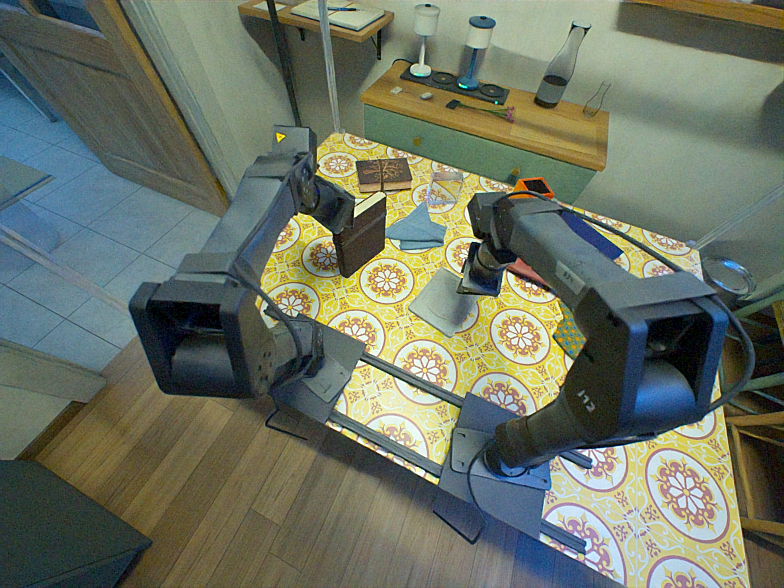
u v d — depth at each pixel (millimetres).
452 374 668
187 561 984
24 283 1503
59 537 811
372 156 1084
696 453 607
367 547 1027
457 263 839
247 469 1130
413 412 621
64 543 800
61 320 1408
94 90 1324
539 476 532
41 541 768
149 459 1130
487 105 1131
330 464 1153
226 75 1261
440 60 1271
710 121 1069
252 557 998
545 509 543
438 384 655
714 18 879
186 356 261
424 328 726
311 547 1019
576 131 1062
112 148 1691
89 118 1535
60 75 1342
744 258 1387
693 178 1225
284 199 352
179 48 1049
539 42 1094
